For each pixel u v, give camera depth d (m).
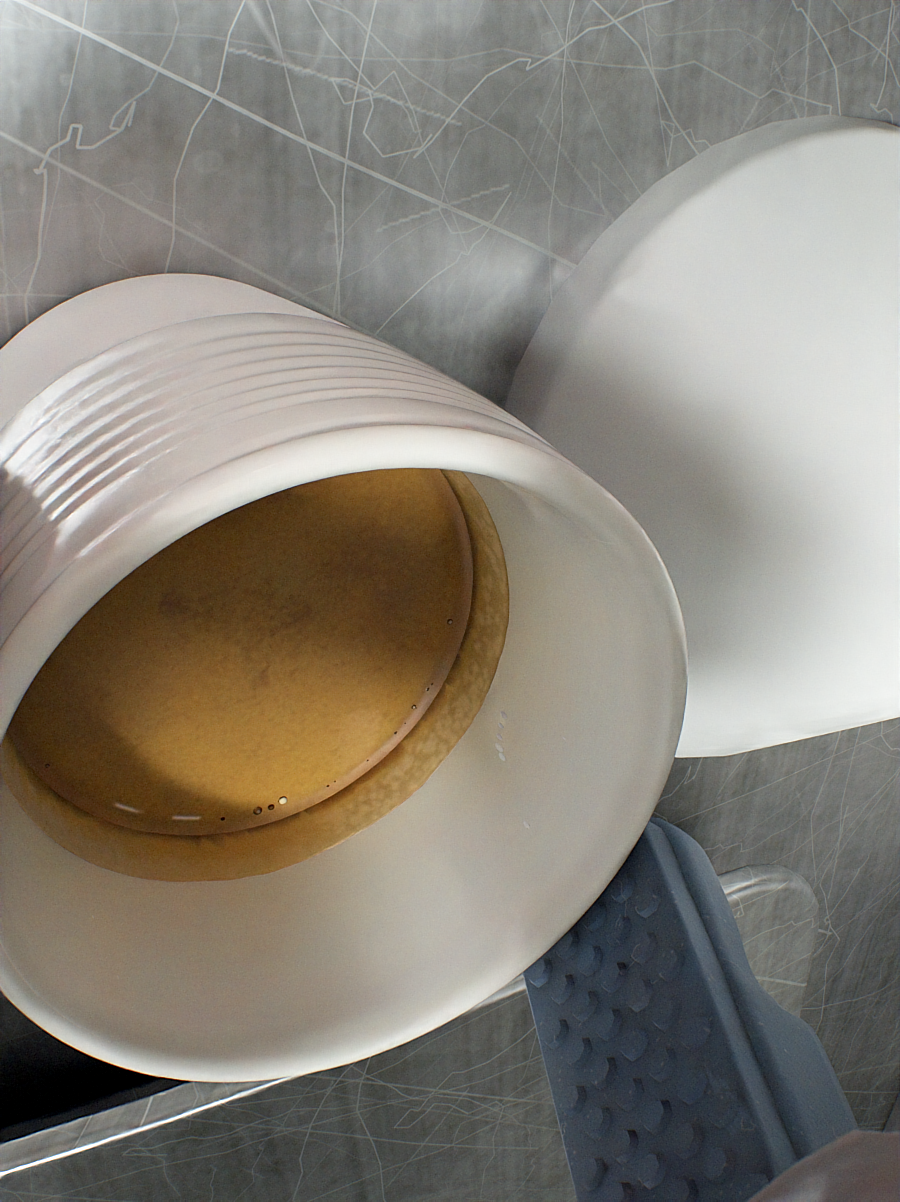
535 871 0.126
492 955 0.124
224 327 0.109
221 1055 0.113
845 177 0.156
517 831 0.129
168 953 0.119
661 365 0.154
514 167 0.151
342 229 0.145
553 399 0.159
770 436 0.152
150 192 0.133
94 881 0.120
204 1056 0.112
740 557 0.157
